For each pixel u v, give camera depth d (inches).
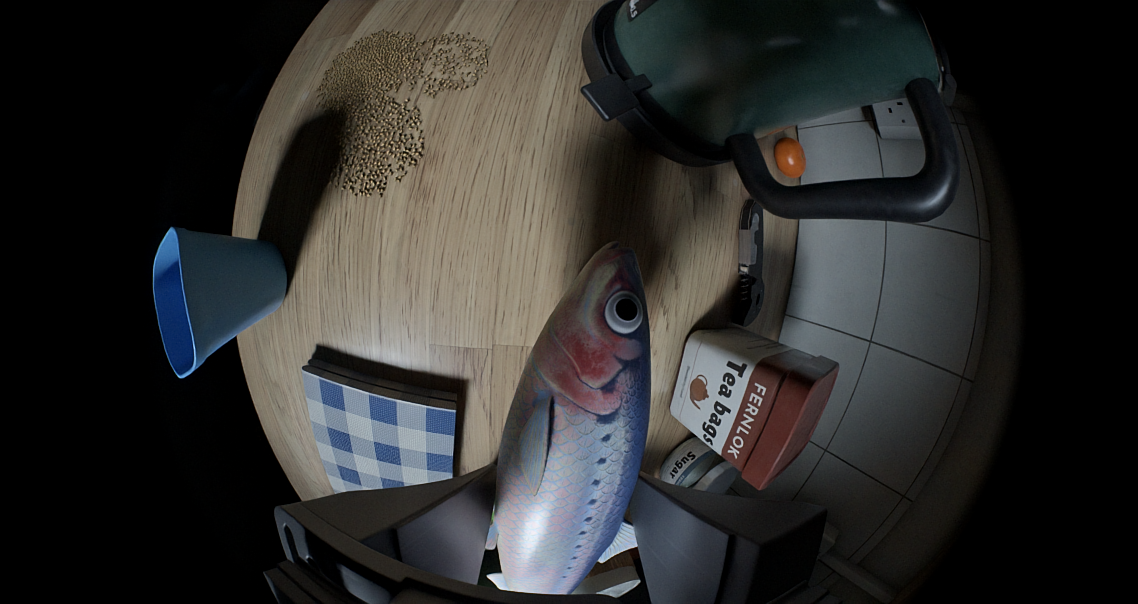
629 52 4.34
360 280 4.74
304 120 2.82
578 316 2.98
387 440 4.96
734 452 6.08
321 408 4.08
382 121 3.97
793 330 11.13
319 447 4.05
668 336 8.51
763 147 8.79
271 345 3.63
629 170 6.71
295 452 4.11
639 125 5.87
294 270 3.81
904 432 3.93
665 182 7.22
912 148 3.23
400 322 5.35
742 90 3.56
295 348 4.08
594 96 4.35
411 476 5.37
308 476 4.34
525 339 6.67
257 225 2.85
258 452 13.91
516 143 5.47
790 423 4.58
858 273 7.63
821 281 9.68
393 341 5.35
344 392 4.35
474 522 2.27
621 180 6.69
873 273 6.83
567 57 5.21
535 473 2.50
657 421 9.36
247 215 2.54
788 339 11.36
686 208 7.70
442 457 5.66
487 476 2.98
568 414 2.66
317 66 2.26
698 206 7.88
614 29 4.25
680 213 7.65
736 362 6.62
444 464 5.72
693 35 2.97
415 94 4.13
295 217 3.53
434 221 5.21
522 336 6.63
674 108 5.09
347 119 3.49
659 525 2.18
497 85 4.85
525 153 5.62
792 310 11.30
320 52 2.05
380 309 5.09
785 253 10.76
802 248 10.76
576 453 2.62
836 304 8.81
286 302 3.80
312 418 3.95
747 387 6.08
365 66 3.13
